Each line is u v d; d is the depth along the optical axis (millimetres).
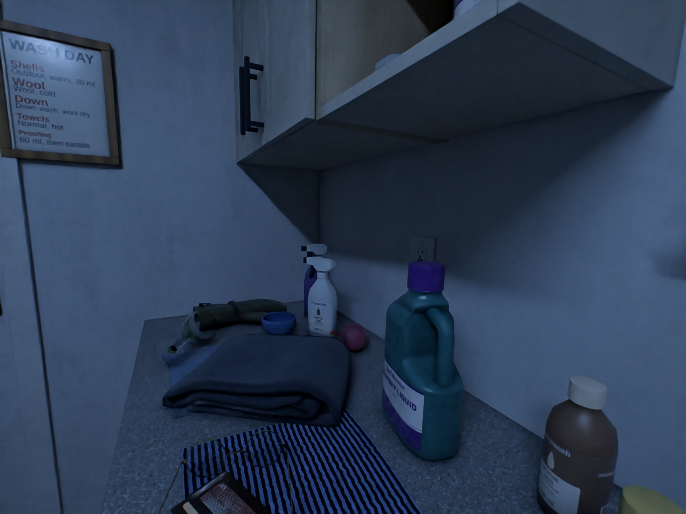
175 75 965
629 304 412
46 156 837
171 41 948
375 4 538
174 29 948
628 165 406
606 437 340
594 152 437
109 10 871
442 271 482
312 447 486
